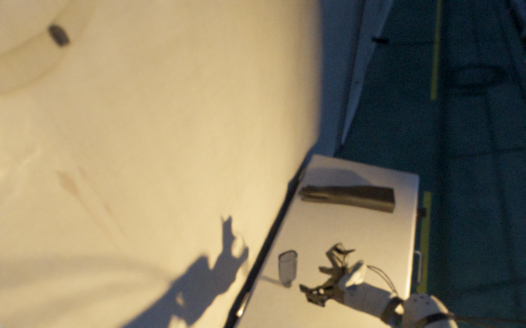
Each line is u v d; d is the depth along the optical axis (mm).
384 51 3581
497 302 1588
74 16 244
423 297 565
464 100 2910
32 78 228
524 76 3275
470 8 4717
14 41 204
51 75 243
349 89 1953
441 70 3306
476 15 4513
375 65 3335
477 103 2881
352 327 824
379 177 1212
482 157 2360
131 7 298
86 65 269
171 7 348
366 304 642
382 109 2761
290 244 992
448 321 522
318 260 956
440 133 2548
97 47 275
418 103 2848
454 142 2474
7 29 198
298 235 1016
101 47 278
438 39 3866
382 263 957
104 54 283
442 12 4553
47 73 240
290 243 995
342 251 640
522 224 1936
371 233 1031
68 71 255
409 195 1152
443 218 1948
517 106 2869
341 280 642
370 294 640
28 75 224
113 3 279
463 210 1997
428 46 3716
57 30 231
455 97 2941
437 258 1751
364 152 2354
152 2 321
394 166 2259
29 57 222
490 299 1598
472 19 4395
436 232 1873
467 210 1998
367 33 2030
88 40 265
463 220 1942
